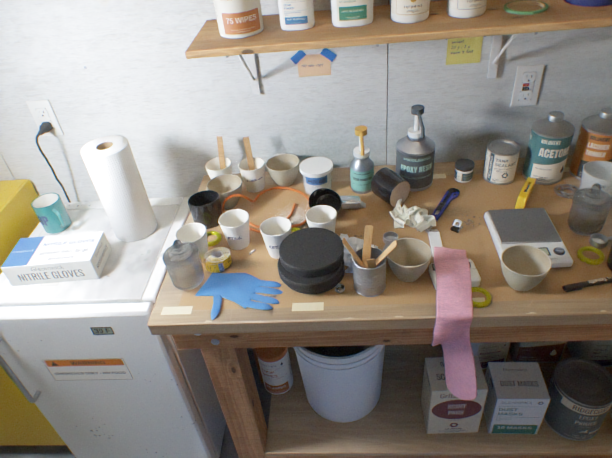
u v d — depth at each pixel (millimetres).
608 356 1665
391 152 1514
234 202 1403
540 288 1081
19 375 1407
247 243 1279
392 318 1056
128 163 1322
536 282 1034
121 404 1479
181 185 1625
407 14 1098
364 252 1104
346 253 1211
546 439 1534
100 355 1331
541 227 1190
